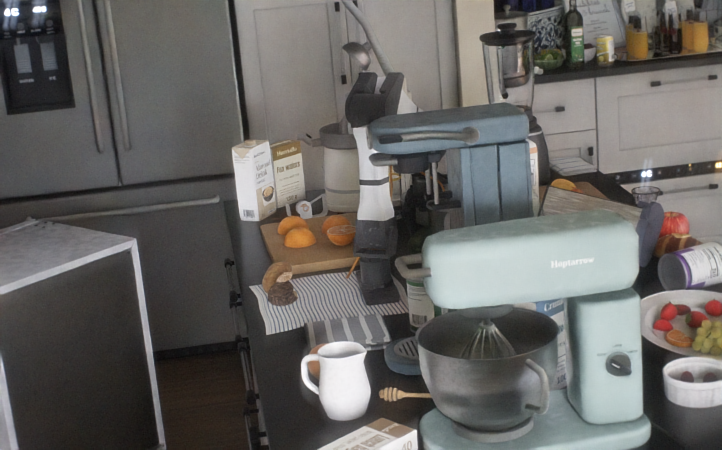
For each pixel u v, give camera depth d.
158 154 4.648
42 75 4.615
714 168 5.151
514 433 1.955
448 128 2.180
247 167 3.295
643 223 2.695
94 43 4.509
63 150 4.593
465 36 4.800
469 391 1.891
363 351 2.141
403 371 2.296
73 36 4.492
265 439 3.199
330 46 4.789
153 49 4.544
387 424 2.028
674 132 5.086
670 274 2.575
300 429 2.131
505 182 2.220
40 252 3.455
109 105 4.774
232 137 4.671
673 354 2.296
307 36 4.768
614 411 1.968
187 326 4.840
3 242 3.578
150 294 4.785
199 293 4.812
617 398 1.962
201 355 4.974
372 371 2.336
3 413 3.259
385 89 2.668
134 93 4.576
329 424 2.140
